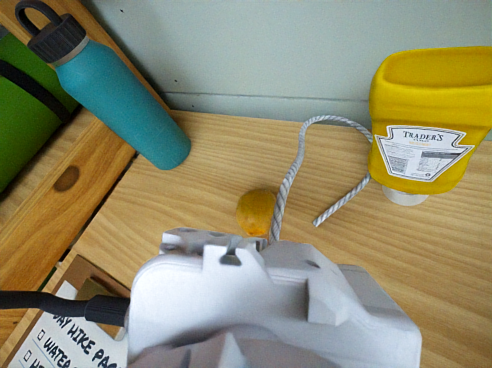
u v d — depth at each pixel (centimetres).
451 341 18.4
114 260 34.6
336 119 30.6
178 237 7.2
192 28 32.4
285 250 6.7
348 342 5.1
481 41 20.1
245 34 29.6
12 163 36.9
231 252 7.8
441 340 18.6
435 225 22.6
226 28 30.0
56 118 40.9
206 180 36.0
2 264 32.9
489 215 21.5
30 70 36.4
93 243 37.9
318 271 5.6
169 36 35.5
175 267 5.5
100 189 41.8
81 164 38.5
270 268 5.4
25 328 34.2
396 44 23.2
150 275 5.6
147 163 43.3
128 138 33.5
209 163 37.6
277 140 35.0
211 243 5.5
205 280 5.4
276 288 5.3
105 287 31.9
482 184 22.9
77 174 38.3
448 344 18.4
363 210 25.6
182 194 36.3
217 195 33.8
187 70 40.5
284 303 5.2
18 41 36.6
